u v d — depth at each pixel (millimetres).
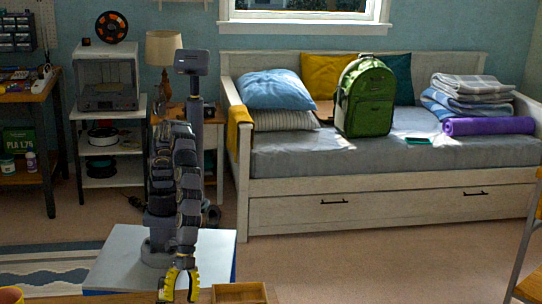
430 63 3970
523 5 3967
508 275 2909
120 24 3269
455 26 3937
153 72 3673
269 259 2972
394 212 3242
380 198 3173
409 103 3815
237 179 3128
